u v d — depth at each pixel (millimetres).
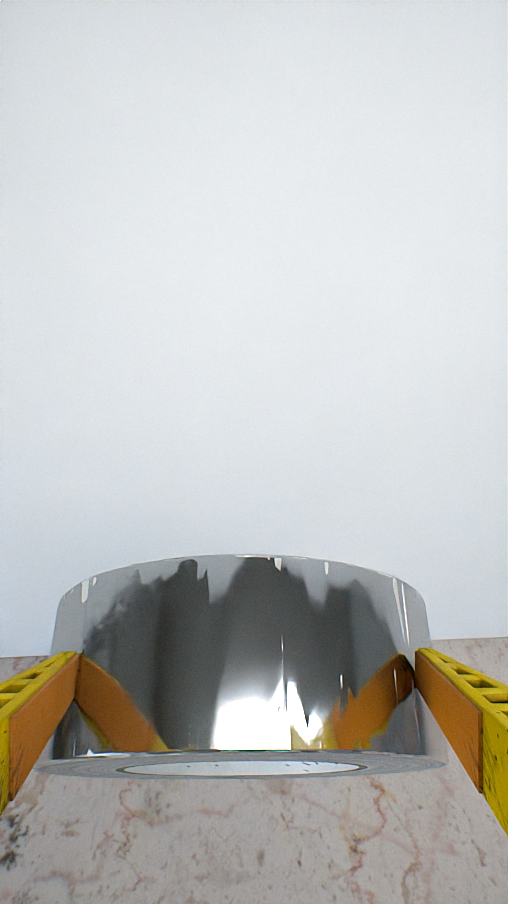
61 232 267
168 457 372
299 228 273
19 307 292
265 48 224
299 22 219
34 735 137
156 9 213
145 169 251
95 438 356
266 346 318
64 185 253
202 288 291
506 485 416
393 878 440
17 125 236
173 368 324
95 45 219
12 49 218
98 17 214
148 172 251
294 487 401
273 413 352
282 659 157
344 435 370
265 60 226
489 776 124
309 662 158
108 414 344
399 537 450
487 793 125
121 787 470
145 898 424
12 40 217
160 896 425
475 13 221
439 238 282
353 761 173
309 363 328
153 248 275
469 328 320
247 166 253
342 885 436
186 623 162
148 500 399
